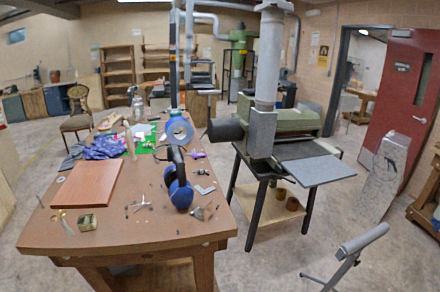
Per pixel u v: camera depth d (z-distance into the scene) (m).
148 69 4.658
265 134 0.998
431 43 1.273
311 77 3.620
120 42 4.315
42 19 3.292
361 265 1.191
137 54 4.591
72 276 0.999
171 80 2.411
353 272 1.148
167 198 0.652
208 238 0.538
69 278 0.979
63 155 2.450
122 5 3.902
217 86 5.619
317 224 1.617
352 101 3.381
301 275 1.160
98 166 0.760
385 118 2.120
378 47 5.449
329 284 0.882
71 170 0.744
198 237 0.524
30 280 0.850
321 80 3.370
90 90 4.174
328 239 1.456
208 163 0.876
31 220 0.462
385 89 2.079
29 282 0.833
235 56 4.899
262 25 0.790
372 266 1.164
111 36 4.172
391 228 1.488
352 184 2.174
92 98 4.273
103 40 4.148
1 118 1.454
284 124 1.161
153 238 0.497
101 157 0.851
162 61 4.872
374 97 4.163
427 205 1.407
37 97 3.691
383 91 2.118
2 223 1.131
